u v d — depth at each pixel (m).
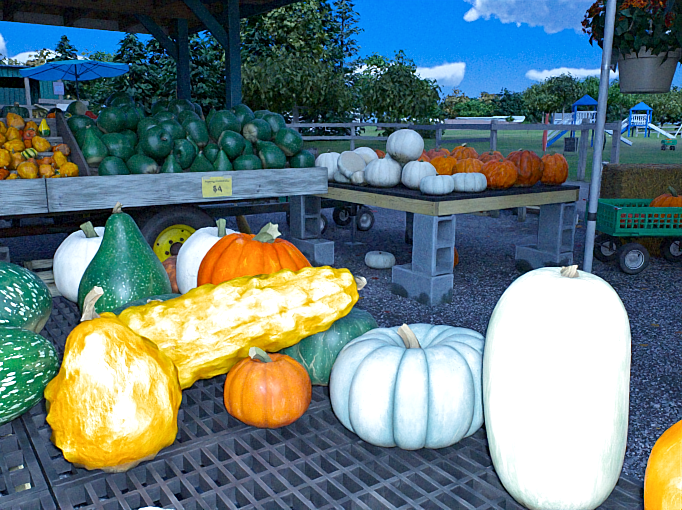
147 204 3.615
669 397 2.653
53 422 0.745
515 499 0.696
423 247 3.952
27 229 4.382
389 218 7.799
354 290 0.977
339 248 5.853
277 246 1.212
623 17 2.942
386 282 4.591
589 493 0.645
